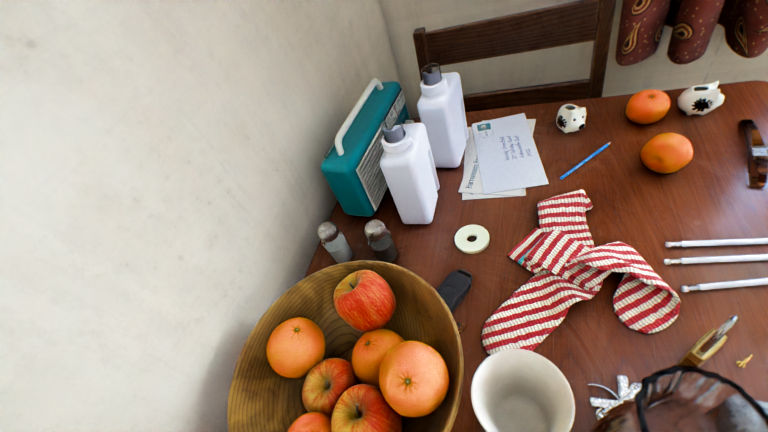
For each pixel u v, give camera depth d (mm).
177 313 433
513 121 741
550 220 551
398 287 486
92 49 346
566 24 733
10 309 293
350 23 846
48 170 315
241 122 527
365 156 610
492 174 662
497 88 1127
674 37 761
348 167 584
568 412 312
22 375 300
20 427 299
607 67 1000
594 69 772
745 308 412
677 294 442
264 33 571
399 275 476
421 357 360
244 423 414
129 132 379
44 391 314
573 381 415
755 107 589
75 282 335
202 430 469
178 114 432
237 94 519
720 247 463
